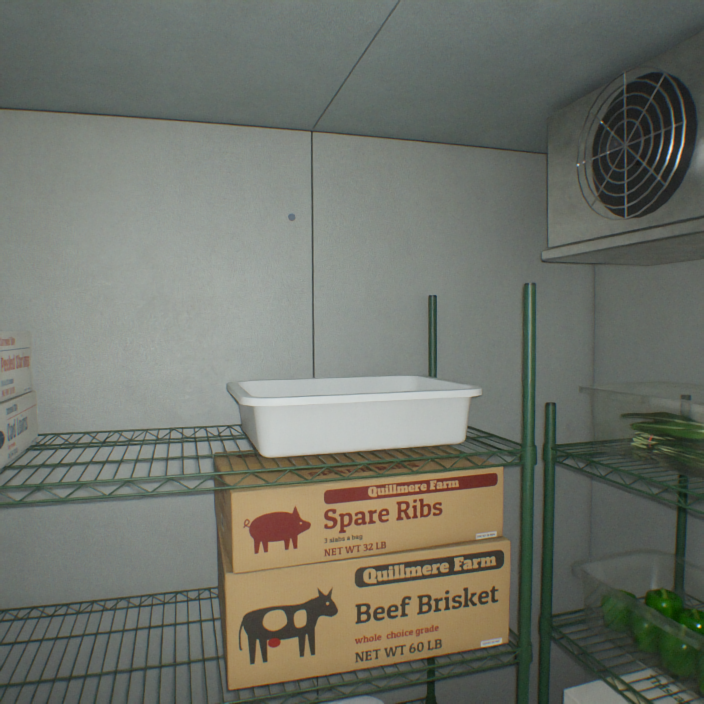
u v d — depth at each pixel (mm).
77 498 983
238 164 1565
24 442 1220
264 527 1111
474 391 1245
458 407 1261
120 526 1514
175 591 1539
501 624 1263
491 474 1267
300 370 1637
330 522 1153
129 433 1512
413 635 1206
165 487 1544
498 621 1260
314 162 1625
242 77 1264
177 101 1394
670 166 1079
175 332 1536
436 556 1213
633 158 1134
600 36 1076
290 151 1604
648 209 1136
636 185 1165
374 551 1186
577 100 1340
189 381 1551
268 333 1607
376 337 1697
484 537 1268
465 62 1197
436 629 1220
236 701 1075
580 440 1916
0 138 1396
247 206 1577
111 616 1515
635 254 1329
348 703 1502
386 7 983
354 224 1665
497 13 1001
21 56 1131
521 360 1839
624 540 1784
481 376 1800
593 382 1921
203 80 1276
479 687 1845
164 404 1535
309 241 1629
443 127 1601
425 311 1738
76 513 1482
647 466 1691
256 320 1596
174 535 1555
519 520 1861
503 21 1028
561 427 1892
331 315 1656
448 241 1751
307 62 1195
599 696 1356
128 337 1503
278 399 1114
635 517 1738
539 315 1851
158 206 1511
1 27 1014
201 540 1576
